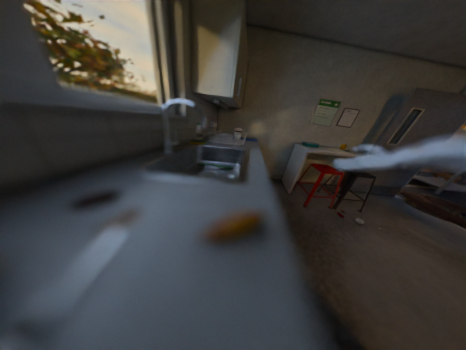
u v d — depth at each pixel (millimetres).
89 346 91
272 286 139
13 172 231
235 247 176
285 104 1395
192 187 312
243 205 269
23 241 151
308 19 961
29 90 265
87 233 170
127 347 92
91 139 336
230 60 718
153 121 531
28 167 246
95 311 107
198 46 685
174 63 659
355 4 809
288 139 1587
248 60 1204
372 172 1622
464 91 1369
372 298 609
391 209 1439
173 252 160
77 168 319
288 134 1556
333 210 1278
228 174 679
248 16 1003
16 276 121
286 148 1644
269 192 336
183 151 632
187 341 98
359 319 532
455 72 1303
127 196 251
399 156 303
